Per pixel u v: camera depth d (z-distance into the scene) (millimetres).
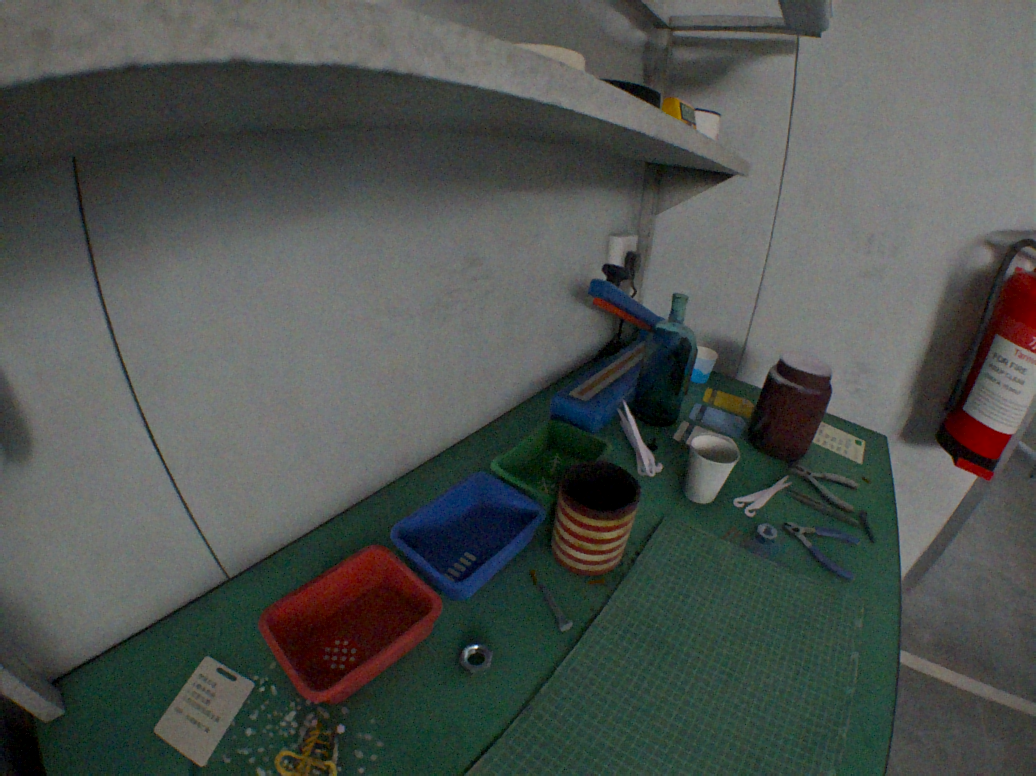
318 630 372
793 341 849
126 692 258
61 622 246
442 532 509
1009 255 418
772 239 800
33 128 88
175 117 158
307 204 360
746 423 757
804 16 374
